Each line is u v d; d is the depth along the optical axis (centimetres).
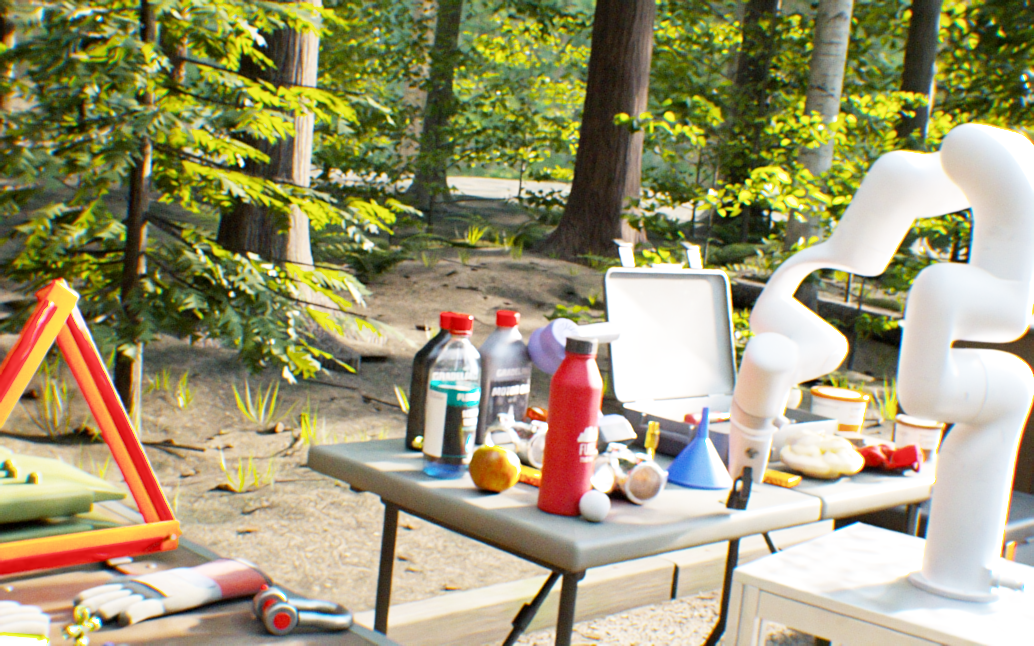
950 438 185.3
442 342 230.7
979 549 182.1
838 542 203.9
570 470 199.6
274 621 177.3
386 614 232.0
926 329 177.8
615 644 372.0
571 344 199.3
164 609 179.4
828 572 187.7
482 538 214.2
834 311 984.8
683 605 411.9
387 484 214.3
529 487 215.6
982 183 177.8
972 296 176.4
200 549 209.7
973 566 182.3
